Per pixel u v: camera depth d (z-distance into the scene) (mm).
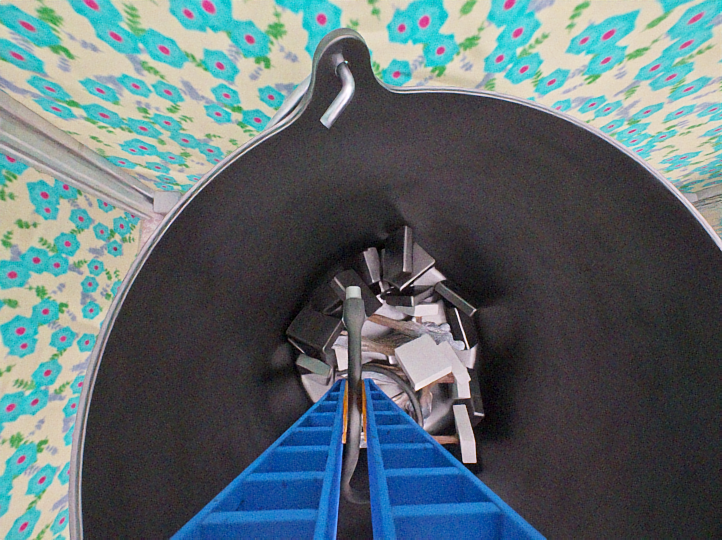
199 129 218
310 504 58
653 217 153
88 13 133
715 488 139
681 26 152
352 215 245
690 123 237
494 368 306
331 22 142
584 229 185
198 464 143
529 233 218
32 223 213
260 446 197
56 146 212
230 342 186
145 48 151
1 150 191
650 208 151
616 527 161
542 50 163
